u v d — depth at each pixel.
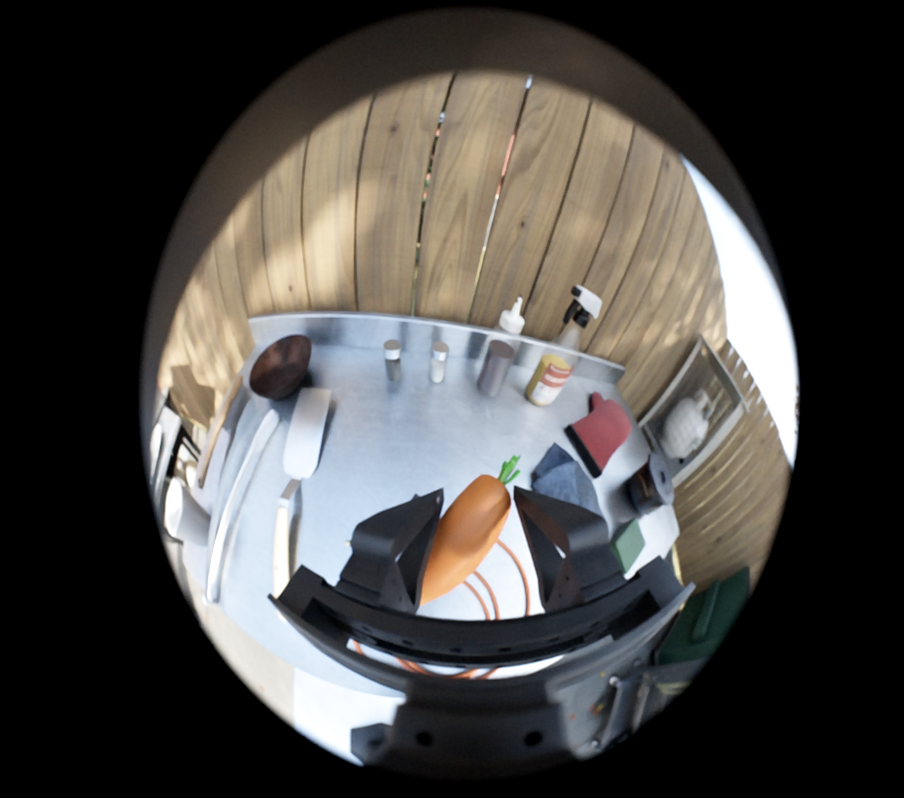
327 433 0.286
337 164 0.179
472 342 0.477
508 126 0.180
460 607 0.185
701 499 0.789
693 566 0.559
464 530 0.105
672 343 0.582
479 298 0.435
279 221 0.199
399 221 0.298
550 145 0.200
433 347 0.376
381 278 0.369
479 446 0.354
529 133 0.187
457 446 0.343
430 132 0.184
